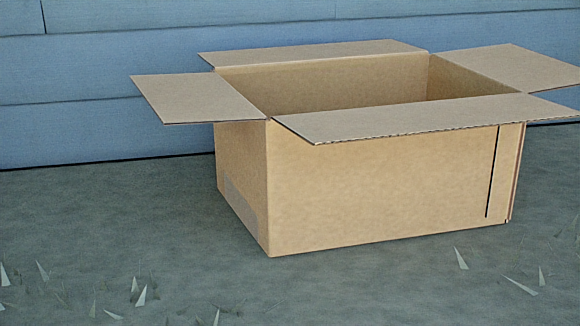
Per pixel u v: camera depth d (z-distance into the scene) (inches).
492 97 35.61
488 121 31.71
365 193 36.81
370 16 48.09
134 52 46.06
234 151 39.48
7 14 43.23
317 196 36.09
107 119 47.76
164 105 34.78
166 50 46.44
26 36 44.29
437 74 44.11
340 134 30.37
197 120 32.89
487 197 39.16
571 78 38.54
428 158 36.88
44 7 43.51
